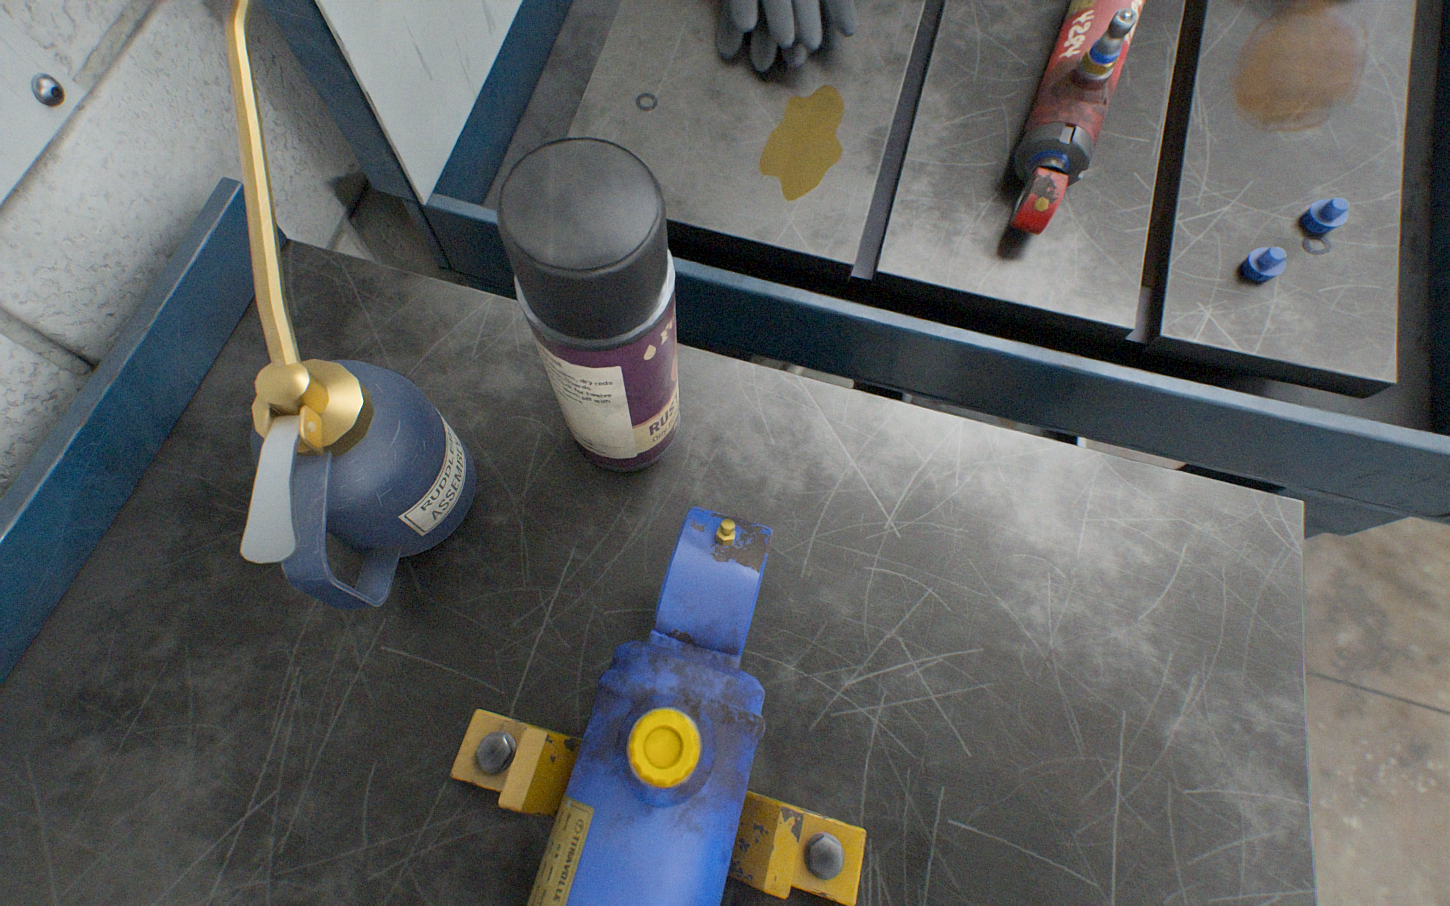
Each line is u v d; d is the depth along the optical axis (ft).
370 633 1.381
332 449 1.120
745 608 1.080
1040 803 1.311
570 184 0.934
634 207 0.925
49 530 1.332
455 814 1.284
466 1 1.868
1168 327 1.865
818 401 1.561
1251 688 1.387
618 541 1.448
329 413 1.111
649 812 0.984
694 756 0.957
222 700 1.340
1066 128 1.873
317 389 1.084
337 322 1.597
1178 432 1.905
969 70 2.134
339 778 1.300
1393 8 2.205
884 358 1.947
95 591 1.400
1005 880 1.271
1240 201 1.993
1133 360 2.102
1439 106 2.391
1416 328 2.148
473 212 1.899
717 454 1.515
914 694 1.364
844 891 1.223
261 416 1.115
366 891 1.247
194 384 1.524
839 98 2.093
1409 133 2.369
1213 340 1.854
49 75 1.227
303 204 1.898
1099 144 2.052
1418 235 2.249
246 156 1.029
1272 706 1.378
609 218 0.919
